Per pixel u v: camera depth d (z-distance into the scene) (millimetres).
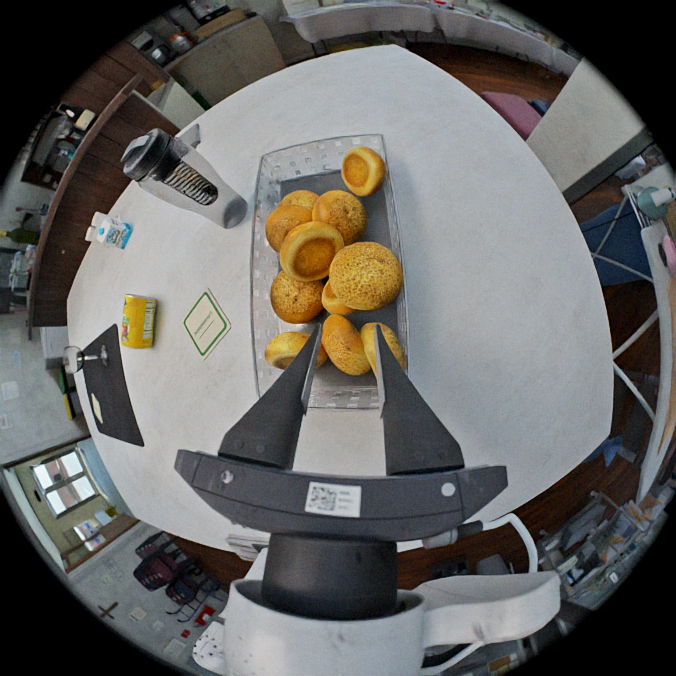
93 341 434
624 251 326
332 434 306
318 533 56
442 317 273
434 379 279
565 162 275
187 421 356
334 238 216
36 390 728
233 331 323
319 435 309
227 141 313
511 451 261
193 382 345
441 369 277
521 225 240
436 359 277
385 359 148
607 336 211
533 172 221
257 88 296
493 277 257
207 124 323
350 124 272
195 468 72
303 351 156
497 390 264
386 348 158
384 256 195
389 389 125
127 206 384
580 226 559
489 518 269
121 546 898
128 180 477
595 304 216
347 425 302
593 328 220
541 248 236
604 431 211
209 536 392
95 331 432
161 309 353
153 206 356
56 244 360
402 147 263
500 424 264
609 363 210
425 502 64
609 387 210
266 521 58
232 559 1467
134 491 466
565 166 285
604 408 214
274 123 294
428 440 95
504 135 221
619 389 677
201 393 343
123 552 856
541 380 249
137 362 379
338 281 196
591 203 720
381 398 127
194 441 357
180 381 351
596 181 246
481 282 261
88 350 450
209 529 386
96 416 472
